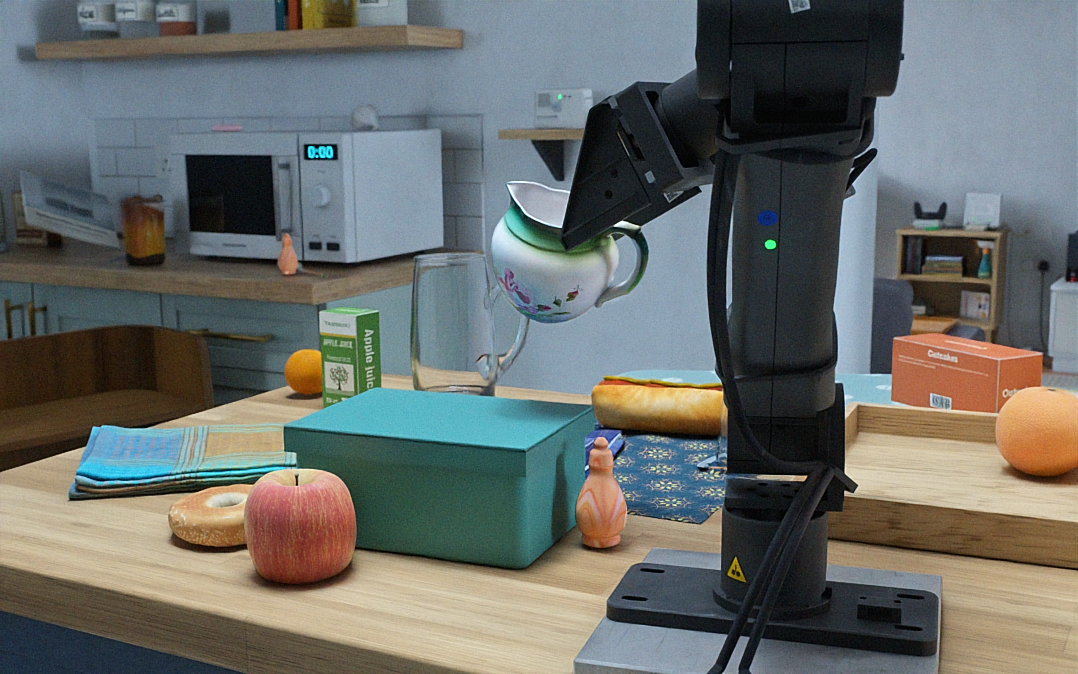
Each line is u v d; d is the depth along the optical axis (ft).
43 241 9.945
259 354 8.116
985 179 20.791
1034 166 20.405
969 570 2.823
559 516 3.026
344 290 7.938
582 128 8.562
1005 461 3.611
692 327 8.733
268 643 2.589
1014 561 2.876
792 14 1.760
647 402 3.952
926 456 3.672
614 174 2.838
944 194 21.137
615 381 4.068
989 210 20.393
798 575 2.363
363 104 9.711
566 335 9.211
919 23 20.871
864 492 3.336
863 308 9.128
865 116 1.937
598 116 2.833
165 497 3.425
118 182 11.025
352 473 2.968
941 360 4.634
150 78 10.686
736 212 2.040
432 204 9.103
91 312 8.775
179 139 8.784
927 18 20.799
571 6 8.759
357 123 8.934
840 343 8.638
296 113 10.026
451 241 9.511
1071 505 3.209
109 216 10.035
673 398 3.939
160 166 10.614
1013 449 3.414
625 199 2.828
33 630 3.046
